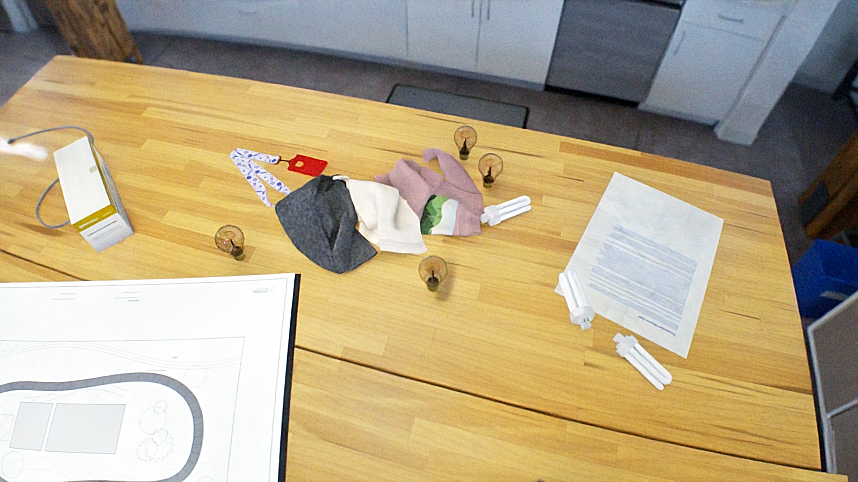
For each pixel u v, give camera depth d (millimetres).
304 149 1222
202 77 1412
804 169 2603
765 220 1107
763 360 888
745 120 2591
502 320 938
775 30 2184
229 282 969
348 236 1021
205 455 763
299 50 3194
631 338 870
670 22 2315
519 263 1020
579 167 1199
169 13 3086
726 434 803
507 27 2594
